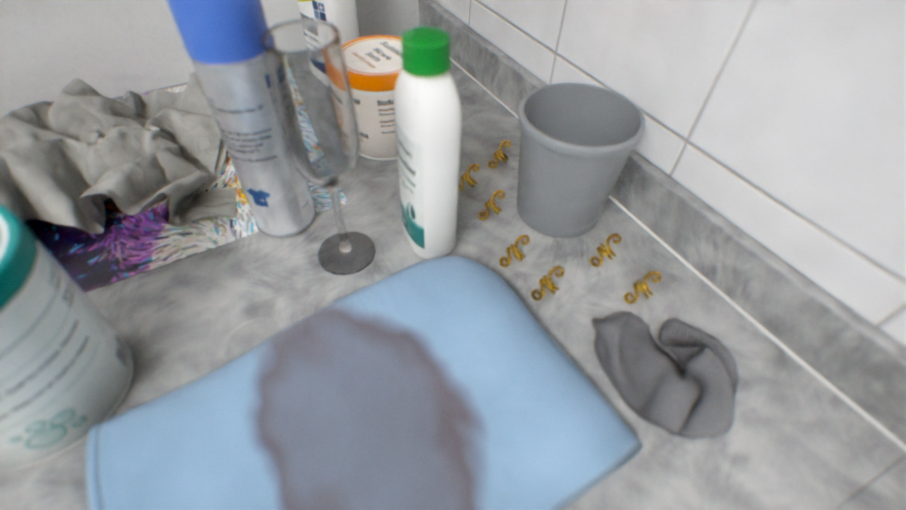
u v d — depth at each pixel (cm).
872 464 34.1
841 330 35.7
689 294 44.1
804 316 37.8
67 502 32.0
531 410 32.7
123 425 32.9
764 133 36.8
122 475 30.7
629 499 32.3
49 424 31.6
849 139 32.1
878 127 30.6
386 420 33.3
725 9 36.2
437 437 32.7
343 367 33.9
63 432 32.8
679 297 43.9
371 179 55.0
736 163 39.7
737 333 41.3
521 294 44.0
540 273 45.7
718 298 43.8
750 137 37.9
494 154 56.1
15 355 27.6
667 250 47.8
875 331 34.5
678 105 42.7
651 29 42.4
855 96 31.1
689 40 39.6
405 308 36.3
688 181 44.6
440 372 35.3
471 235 49.0
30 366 28.6
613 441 31.9
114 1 59.9
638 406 36.4
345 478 30.7
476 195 53.2
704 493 32.6
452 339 36.0
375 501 30.0
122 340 38.1
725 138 39.8
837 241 34.9
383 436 32.6
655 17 41.7
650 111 45.7
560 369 35.0
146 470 30.8
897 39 28.5
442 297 37.1
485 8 64.1
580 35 50.3
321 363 33.7
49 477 33.1
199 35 33.0
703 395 34.8
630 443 32.5
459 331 36.2
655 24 41.9
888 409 34.9
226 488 30.8
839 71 31.3
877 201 32.0
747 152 38.5
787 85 34.2
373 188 53.9
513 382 33.9
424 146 36.4
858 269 34.4
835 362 37.0
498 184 54.5
